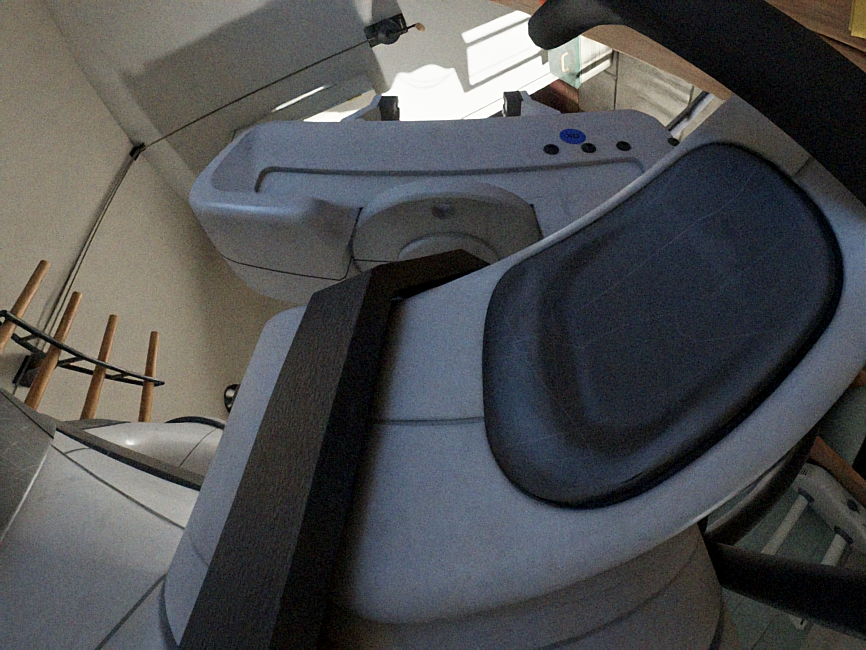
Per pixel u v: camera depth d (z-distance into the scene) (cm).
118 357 35.9
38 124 45.2
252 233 7.4
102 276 47.3
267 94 111.7
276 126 13.4
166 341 55.1
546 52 166.1
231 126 109.2
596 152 10.8
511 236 8.2
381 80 131.2
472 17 138.1
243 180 9.6
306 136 12.7
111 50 76.1
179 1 84.4
